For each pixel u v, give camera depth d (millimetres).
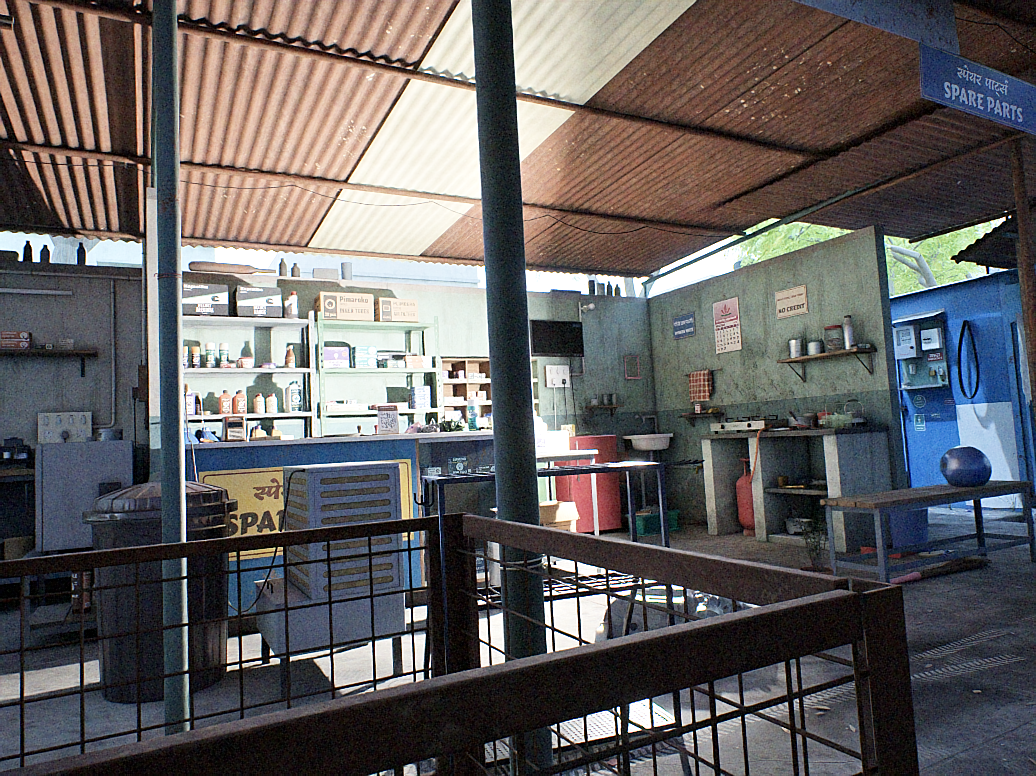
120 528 2451
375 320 5559
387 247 5701
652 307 7058
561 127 3983
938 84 2922
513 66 1032
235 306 5104
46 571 703
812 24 3206
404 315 5574
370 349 5422
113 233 4890
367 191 4479
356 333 5691
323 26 2953
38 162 3644
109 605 2457
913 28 2415
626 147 4281
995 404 6106
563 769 288
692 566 509
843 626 365
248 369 4942
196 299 4881
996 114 3113
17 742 2149
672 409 6809
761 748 1845
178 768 221
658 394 6992
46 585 4585
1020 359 5863
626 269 6938
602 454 6001
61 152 3704
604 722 1965
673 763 1787
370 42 3078
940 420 6535
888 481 4791
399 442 3691
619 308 6936
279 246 5404
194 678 2514
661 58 3363
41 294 4720
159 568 2461
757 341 5854
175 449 1925
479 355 6182
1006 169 4744
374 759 249
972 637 2673
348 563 2530
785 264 5589
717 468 5621
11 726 2284
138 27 2852
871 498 3546
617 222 5559
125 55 3019
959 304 6370
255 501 3337
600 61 3335
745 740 470
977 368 6156
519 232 1007
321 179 4393
